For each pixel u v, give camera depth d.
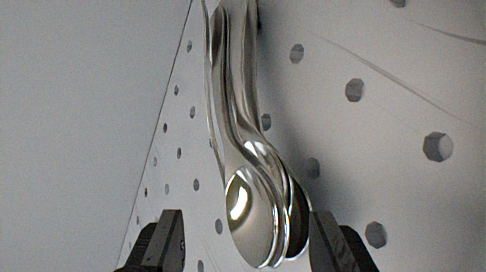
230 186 0.205
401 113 0.151
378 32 0.164
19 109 0.370
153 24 0.364
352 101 0.180
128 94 0.399
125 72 0.383
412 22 0.147
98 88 0.384
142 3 0.349
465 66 0.127
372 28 0.167
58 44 0.347
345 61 0.182
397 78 0.154
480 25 0.125
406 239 0.143
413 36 0.147
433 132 0.138
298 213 0.204
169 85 0.403
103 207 0.480
